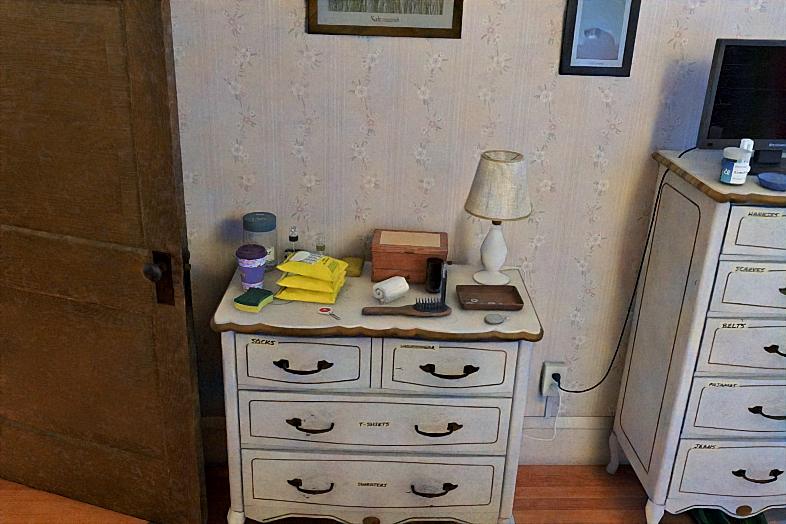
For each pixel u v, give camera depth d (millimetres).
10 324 2166
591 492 2494
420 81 2108
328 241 2278
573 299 2399
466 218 2273
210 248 2266
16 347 2193
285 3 2009
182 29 2021
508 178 1983
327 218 2250
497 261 2108
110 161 1848
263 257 1998
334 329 1868
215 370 2429
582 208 2281
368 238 2281
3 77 1860
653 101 2165
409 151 2184
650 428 2251
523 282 2175
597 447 2605
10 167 1956
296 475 2066
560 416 2567
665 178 2168
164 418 2100
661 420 2173
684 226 2042
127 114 1792
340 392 1979
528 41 2081
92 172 1877
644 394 2299
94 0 1709
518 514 2383
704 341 2005
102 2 1707
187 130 2126
